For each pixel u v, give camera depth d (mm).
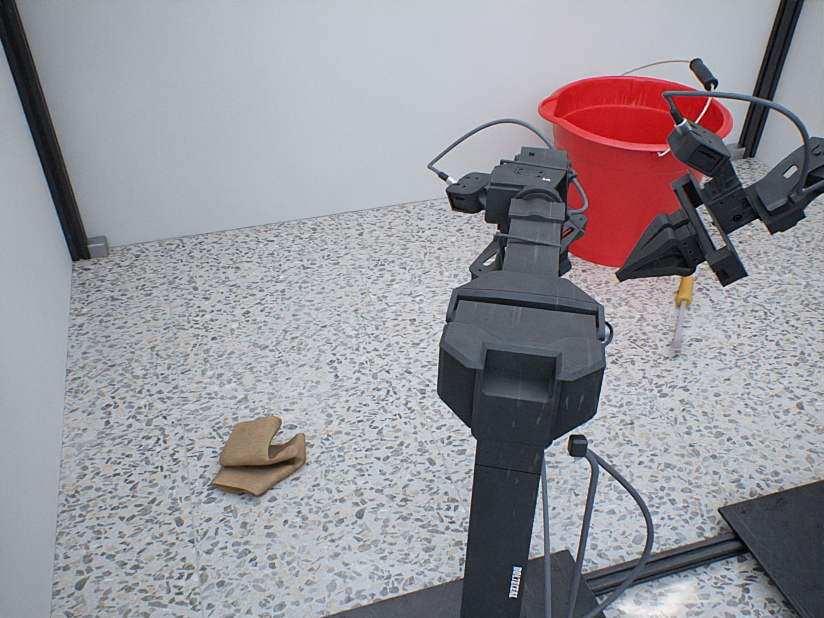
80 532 905
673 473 981
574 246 1360
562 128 1260
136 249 1378
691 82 1548
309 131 1364
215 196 1383
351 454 1002
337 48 1291
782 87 1569
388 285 1297
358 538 900
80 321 1215
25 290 972
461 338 458
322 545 893
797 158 722
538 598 813
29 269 1014
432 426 1042
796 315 1241
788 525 889
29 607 756
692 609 834
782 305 1262
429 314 1236
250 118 1318
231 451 963
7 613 691
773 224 736
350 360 1147
